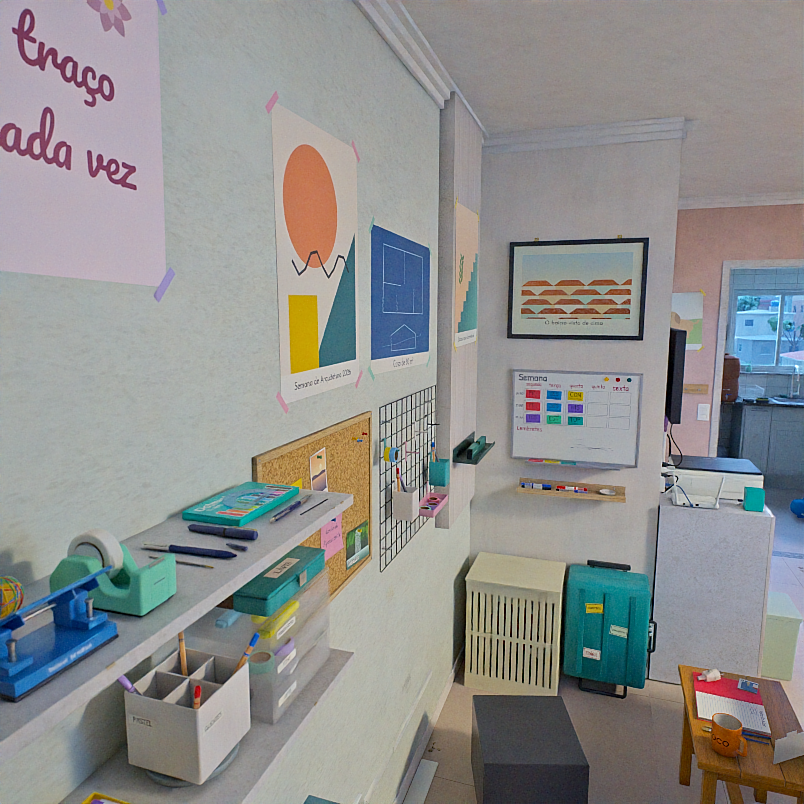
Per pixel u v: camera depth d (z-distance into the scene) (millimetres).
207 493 1031
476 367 2839
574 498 2979
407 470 2014
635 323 2777
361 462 1667
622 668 2763
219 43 1004
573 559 3019
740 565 2757
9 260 671
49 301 722
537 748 2081
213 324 1025
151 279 880
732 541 2755
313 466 1387
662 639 2911
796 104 2416
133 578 627
